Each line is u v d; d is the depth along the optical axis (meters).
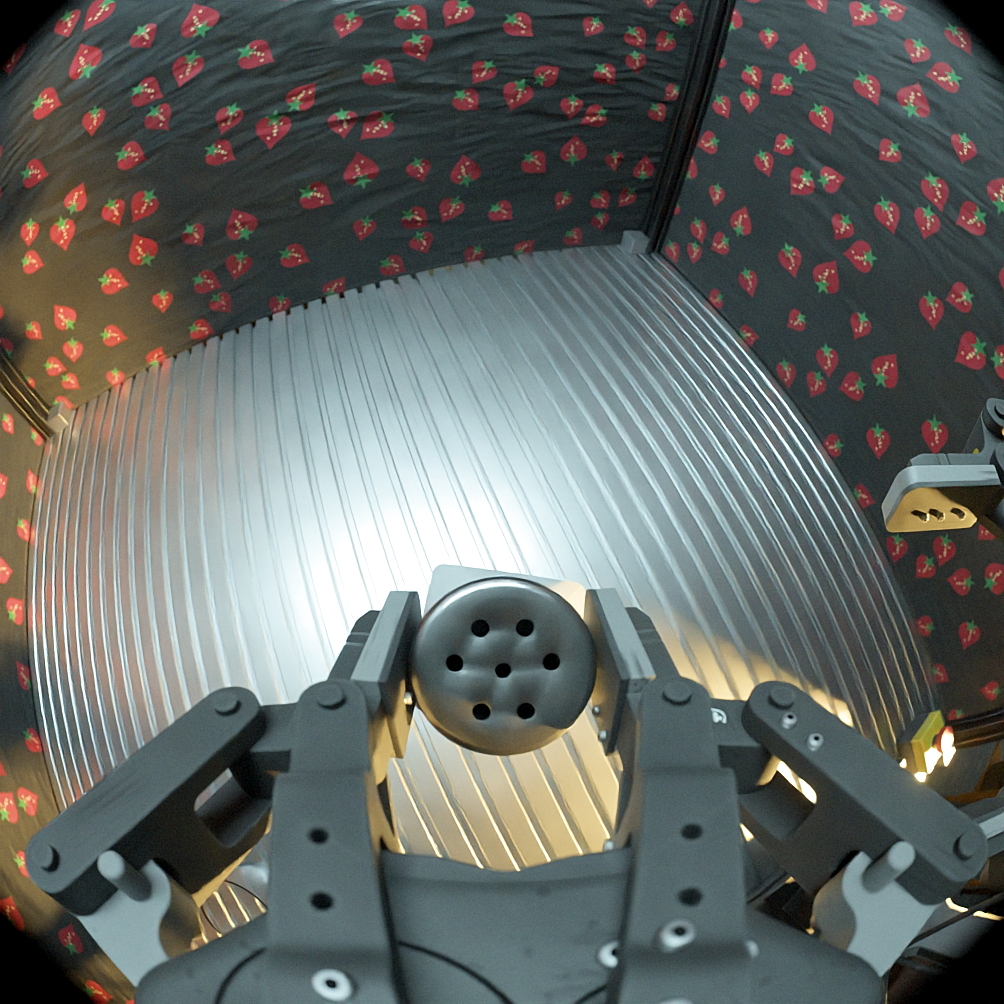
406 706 0.085
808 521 0.511
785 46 0.271
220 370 0.577
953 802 0.730
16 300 0.288
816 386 0.560
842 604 0.459
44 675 0.309
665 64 0.423
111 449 0.494
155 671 0.357
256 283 0.558
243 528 0.453
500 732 0.082
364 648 0.080
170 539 0.434
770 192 0.478
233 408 0.530
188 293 0.503
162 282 0.460
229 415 0.524
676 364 0.629
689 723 0.057
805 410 0.598
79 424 0.500
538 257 0.728
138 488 0.460
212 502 0.463
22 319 0.319
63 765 0.257
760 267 0.573
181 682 0.360
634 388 0.603
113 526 0.430
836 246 0.420
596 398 0.590
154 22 0.124
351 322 0.618
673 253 0.752
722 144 0.505
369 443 0.516
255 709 0.058
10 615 0.300
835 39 0.192
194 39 0.185
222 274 0.512
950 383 0.324
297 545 0.454
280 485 0.481
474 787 0.349
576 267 0.732
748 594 0.458
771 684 0.062
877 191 0.309
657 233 0.734
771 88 0.350
